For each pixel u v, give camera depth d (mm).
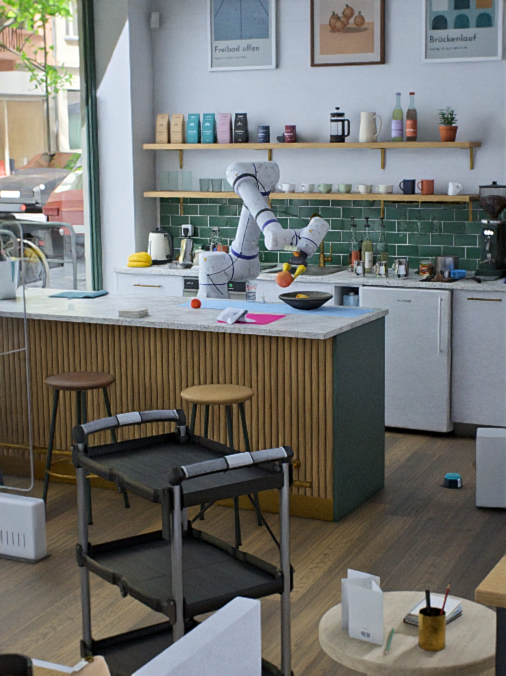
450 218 7567
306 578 4955
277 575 3691
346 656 3188
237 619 1787
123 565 3887
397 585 4866
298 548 5310
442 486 6197
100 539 5461
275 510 5795
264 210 6258
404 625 3361
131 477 3697
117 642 4090
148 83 8331
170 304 6300
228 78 8122
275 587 3655
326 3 7706
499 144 7367
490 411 7022
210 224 8344
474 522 5628
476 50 7321
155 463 3849
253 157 8128
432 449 6913
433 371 7100
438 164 7559
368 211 7806
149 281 7938
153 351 5961
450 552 5235
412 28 7501
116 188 8300
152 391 6000
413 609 3380
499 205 7147
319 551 5269
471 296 6968
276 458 3560
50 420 6315
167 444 4081
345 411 5664
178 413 4095
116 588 4873
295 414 5659
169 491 3400
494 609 4611
